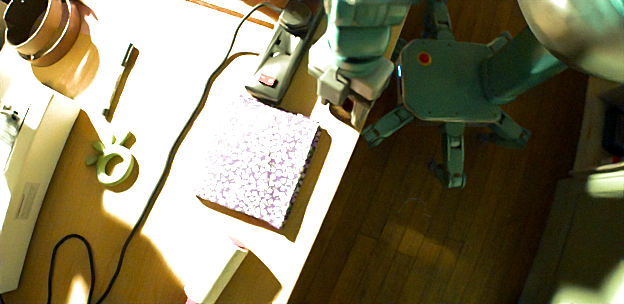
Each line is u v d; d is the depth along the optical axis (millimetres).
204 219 496
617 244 805
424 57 1030
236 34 513
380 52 340
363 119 522
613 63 294
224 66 534
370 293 1182
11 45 458
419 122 1054
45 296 469
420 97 1020
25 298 467
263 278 484
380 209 1230
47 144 460
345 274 1193
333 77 387
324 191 504
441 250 1207
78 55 538
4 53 541
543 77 772
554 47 334
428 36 1274
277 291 481
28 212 456
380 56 356
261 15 548
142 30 545
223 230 494
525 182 1248
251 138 499
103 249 486
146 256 486
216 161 494
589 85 1305
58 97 450
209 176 490
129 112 521
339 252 1206
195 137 515
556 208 1191
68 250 484
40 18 552
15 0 466
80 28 546
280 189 488
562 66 690
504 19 1362
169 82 529
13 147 425
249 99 516
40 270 477
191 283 442
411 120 1040
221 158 494
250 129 501
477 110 1016
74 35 533
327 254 1204
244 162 494
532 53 749
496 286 1184
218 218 497
